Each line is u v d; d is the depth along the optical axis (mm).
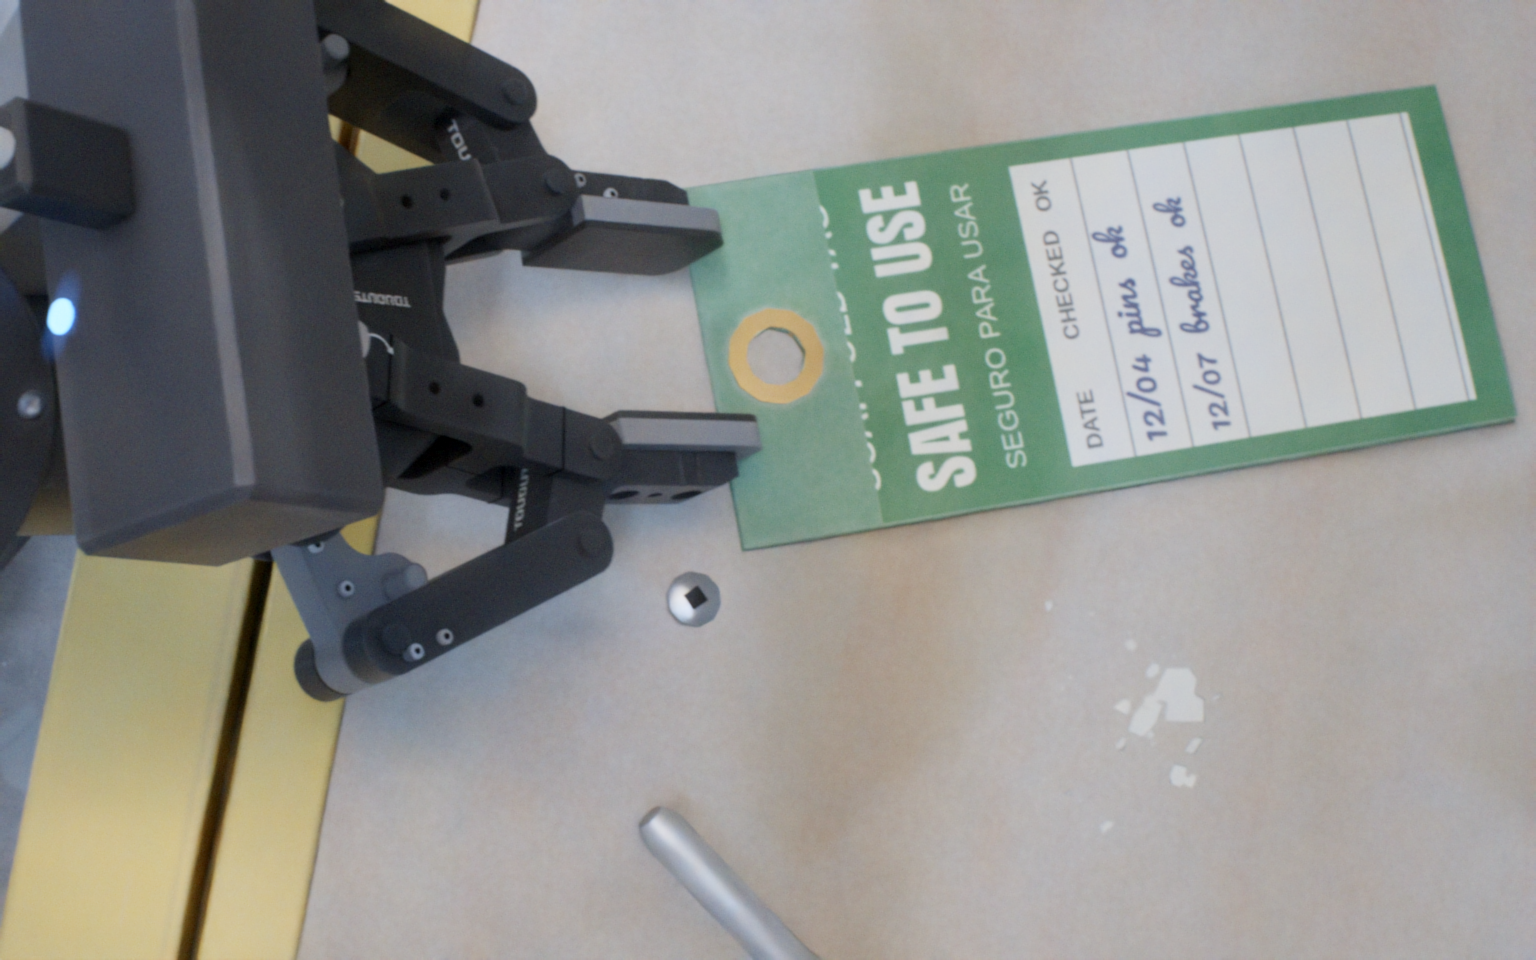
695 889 425
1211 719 462
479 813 451
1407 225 478
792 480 462
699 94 477
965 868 454
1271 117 480
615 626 458
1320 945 456
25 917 442
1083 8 484
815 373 465
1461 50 488
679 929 450
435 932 447
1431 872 459
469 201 397
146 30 262
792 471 462
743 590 461
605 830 452
